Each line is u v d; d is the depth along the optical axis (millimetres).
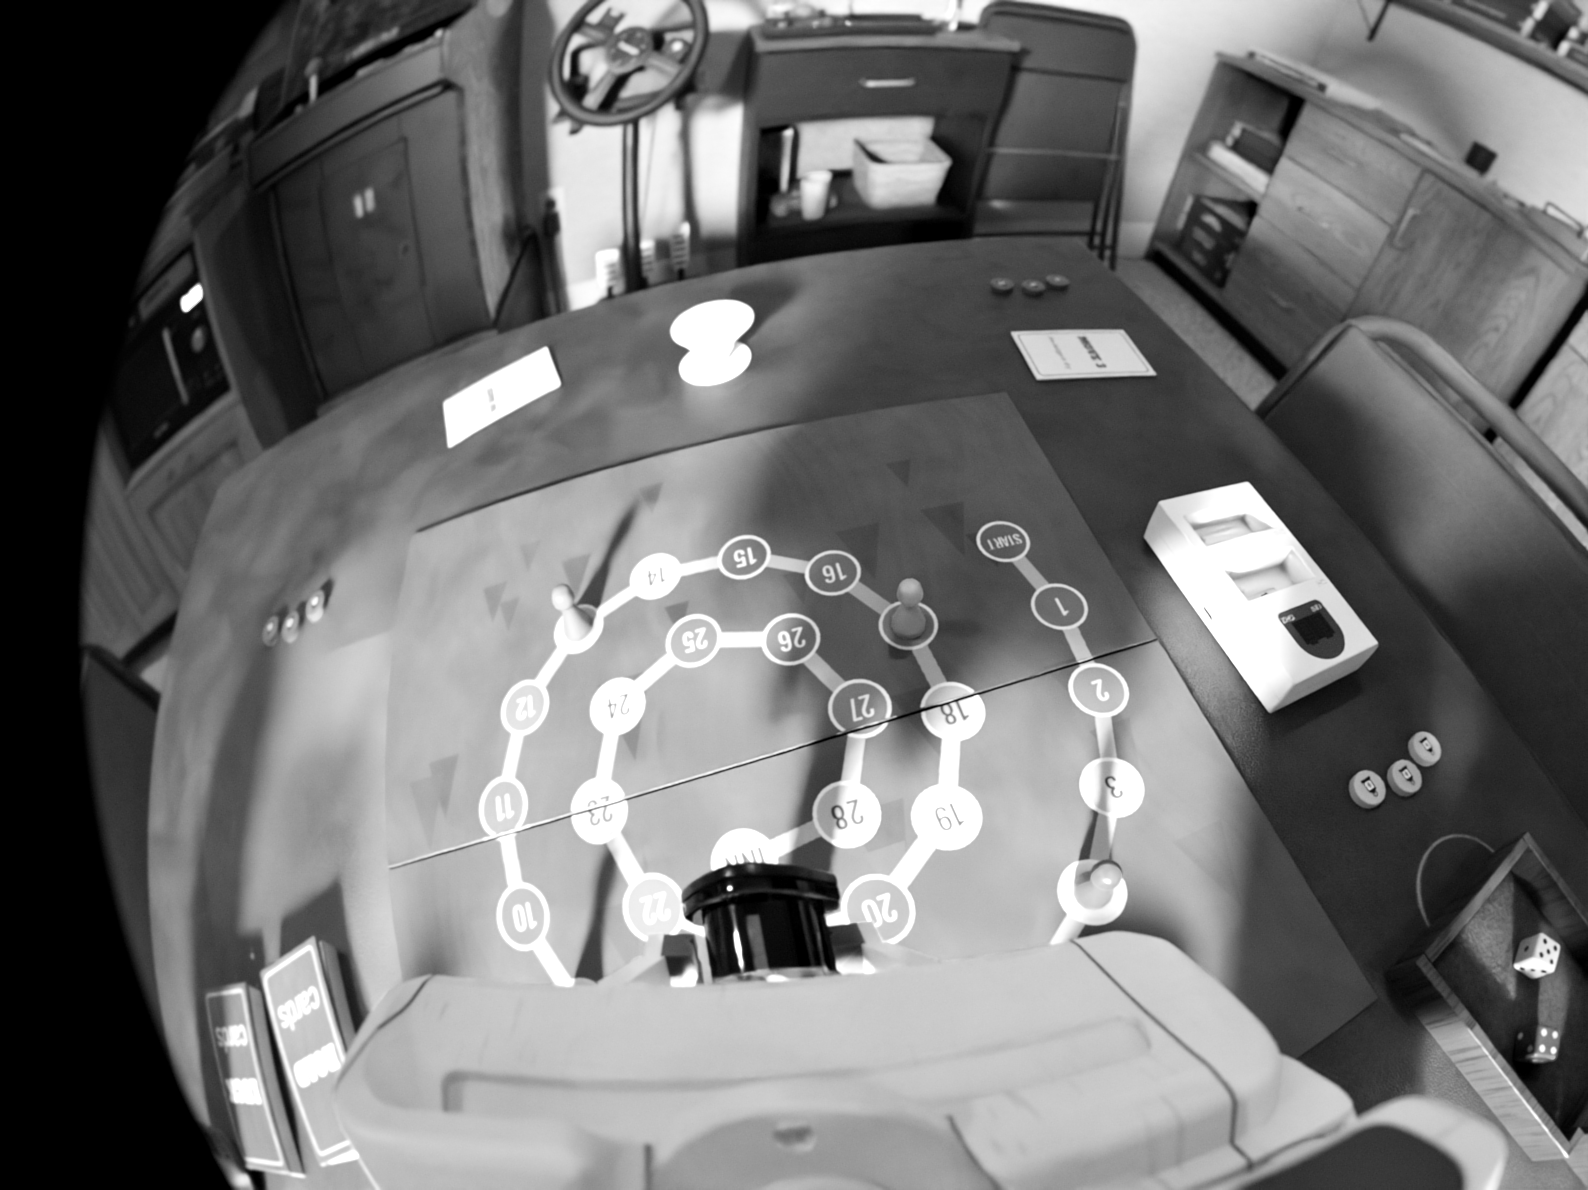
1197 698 326
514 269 896
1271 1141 107
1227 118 1834
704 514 293
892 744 264
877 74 989
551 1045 78
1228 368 1910
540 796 193
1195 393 475
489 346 306
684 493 296
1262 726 327
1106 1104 101
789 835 228
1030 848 257
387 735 167
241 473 150
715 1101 71
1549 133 1329
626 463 297
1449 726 365
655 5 763
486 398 281
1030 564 338
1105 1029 130
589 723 219
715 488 304
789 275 433
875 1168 79
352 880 127
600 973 170
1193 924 258
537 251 988
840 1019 117
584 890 183
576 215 1054
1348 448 521
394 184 426
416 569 210
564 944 169
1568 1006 275
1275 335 1841
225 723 99
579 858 189
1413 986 256
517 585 234
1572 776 426
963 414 388
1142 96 1688
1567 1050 260
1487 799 343
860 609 294
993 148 1460
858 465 341
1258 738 323
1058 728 292
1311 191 1566
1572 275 1137
